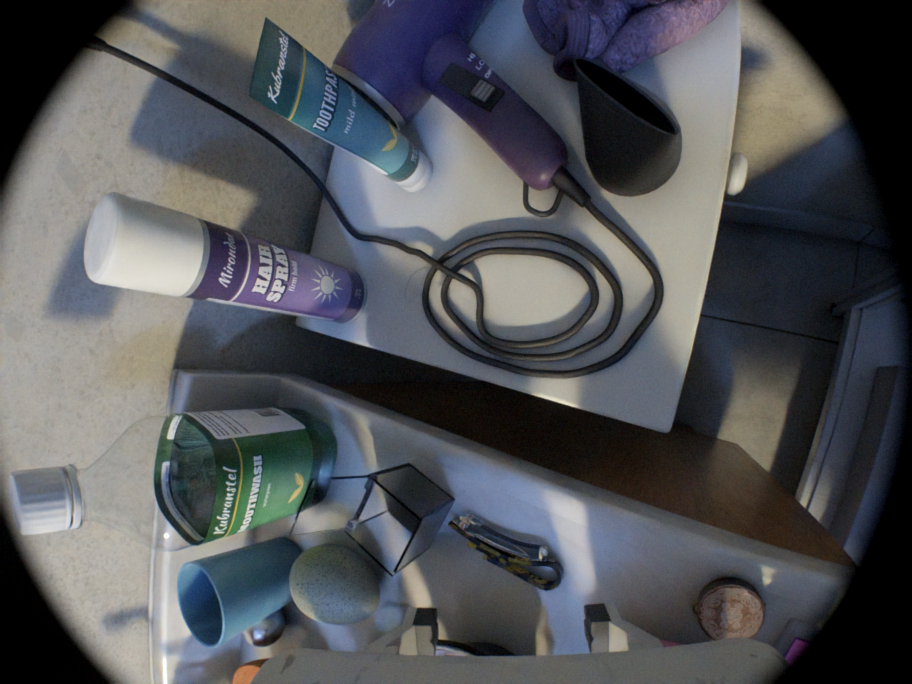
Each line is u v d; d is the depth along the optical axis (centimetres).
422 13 28.3
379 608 32.8
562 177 27.6
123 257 20.3
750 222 86.7
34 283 23.2
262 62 21.4
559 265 29.3
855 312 66.3
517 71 31.8
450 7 28.7
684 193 25.5
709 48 24.7
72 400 26.8
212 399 34.7
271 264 28.6
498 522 28.3
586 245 28.5
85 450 28.1
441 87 30.1
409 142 32.0
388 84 30.0
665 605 22.8
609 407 27.1
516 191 31.3
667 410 25.4
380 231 37.6
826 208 69.6
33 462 24.8
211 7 27.9
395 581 32.2
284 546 36.5
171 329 32.5
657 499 31.7
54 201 23.1
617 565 24.3
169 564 33.8
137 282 22.0
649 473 39.7
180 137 29.3
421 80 30.9
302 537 37.5
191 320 33.8
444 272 32.8
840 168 55.2
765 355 85.0
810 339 80.5
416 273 35.3
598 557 24.9
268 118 35.2
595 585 24.9
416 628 18.4
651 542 23.4
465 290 32.9
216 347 36.4
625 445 51.8
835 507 65.0
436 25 29.0
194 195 31.5
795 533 28.9
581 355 28.2
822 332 79.4
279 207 38.7
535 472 28.2
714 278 91.0
